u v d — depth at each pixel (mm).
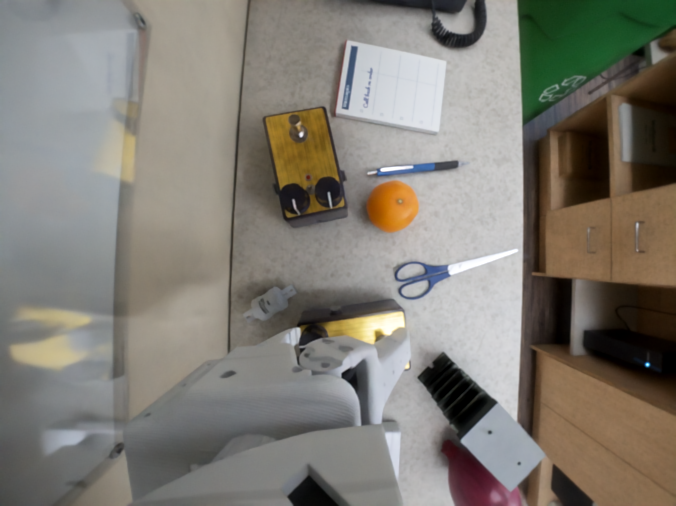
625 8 480
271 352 66
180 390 58
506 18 260
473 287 249
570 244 995
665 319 994
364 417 75
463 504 189
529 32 645
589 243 886
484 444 163
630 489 709
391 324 199
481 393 180
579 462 891
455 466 214
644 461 682
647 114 843
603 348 974
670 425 631
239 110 236
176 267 152
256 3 234
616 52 600
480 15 246
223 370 56
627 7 477
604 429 813
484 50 257
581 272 942
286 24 237
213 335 201
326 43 240
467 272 249
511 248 254
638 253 745
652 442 669
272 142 193
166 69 133
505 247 253
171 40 135
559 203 1119
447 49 252
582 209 945
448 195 249
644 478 676
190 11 149
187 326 165
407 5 249
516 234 255
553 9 559
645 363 820
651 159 839
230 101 216
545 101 833
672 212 658
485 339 249
